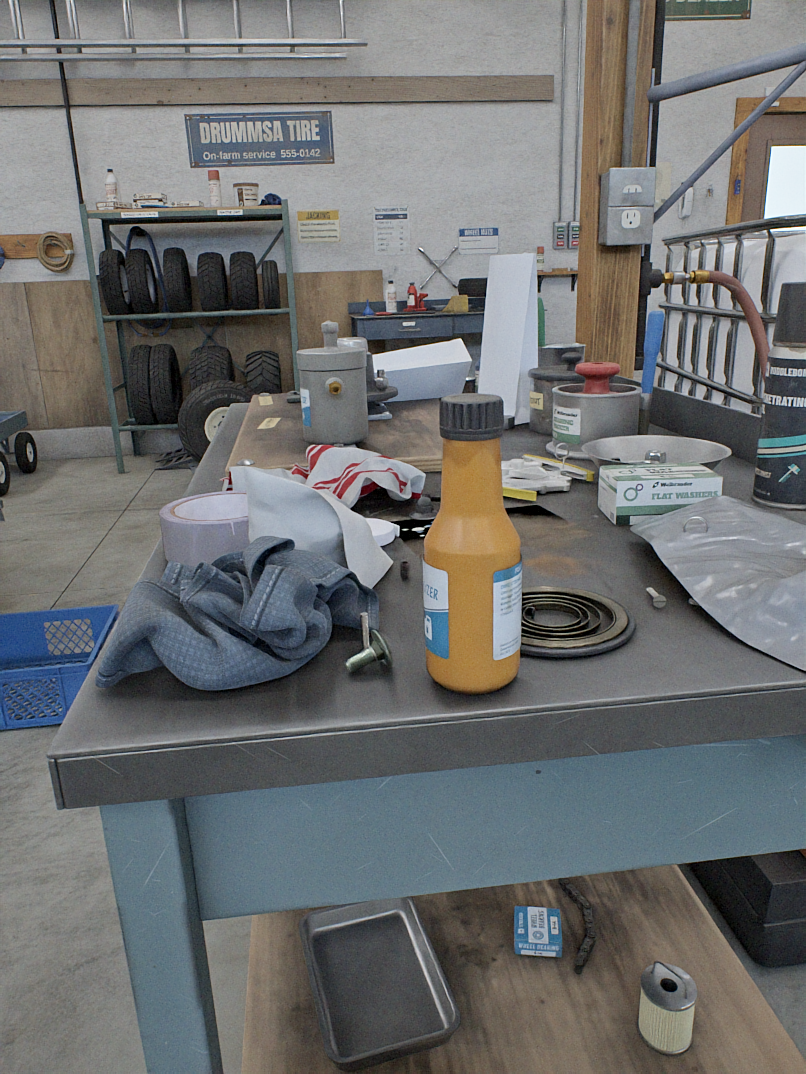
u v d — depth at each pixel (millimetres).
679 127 5222
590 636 479
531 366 1199
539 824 489
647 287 1502
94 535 3664
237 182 4996
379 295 5304
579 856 501
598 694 426
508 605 412
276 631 454
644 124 1371
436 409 1247
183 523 623
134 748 395
